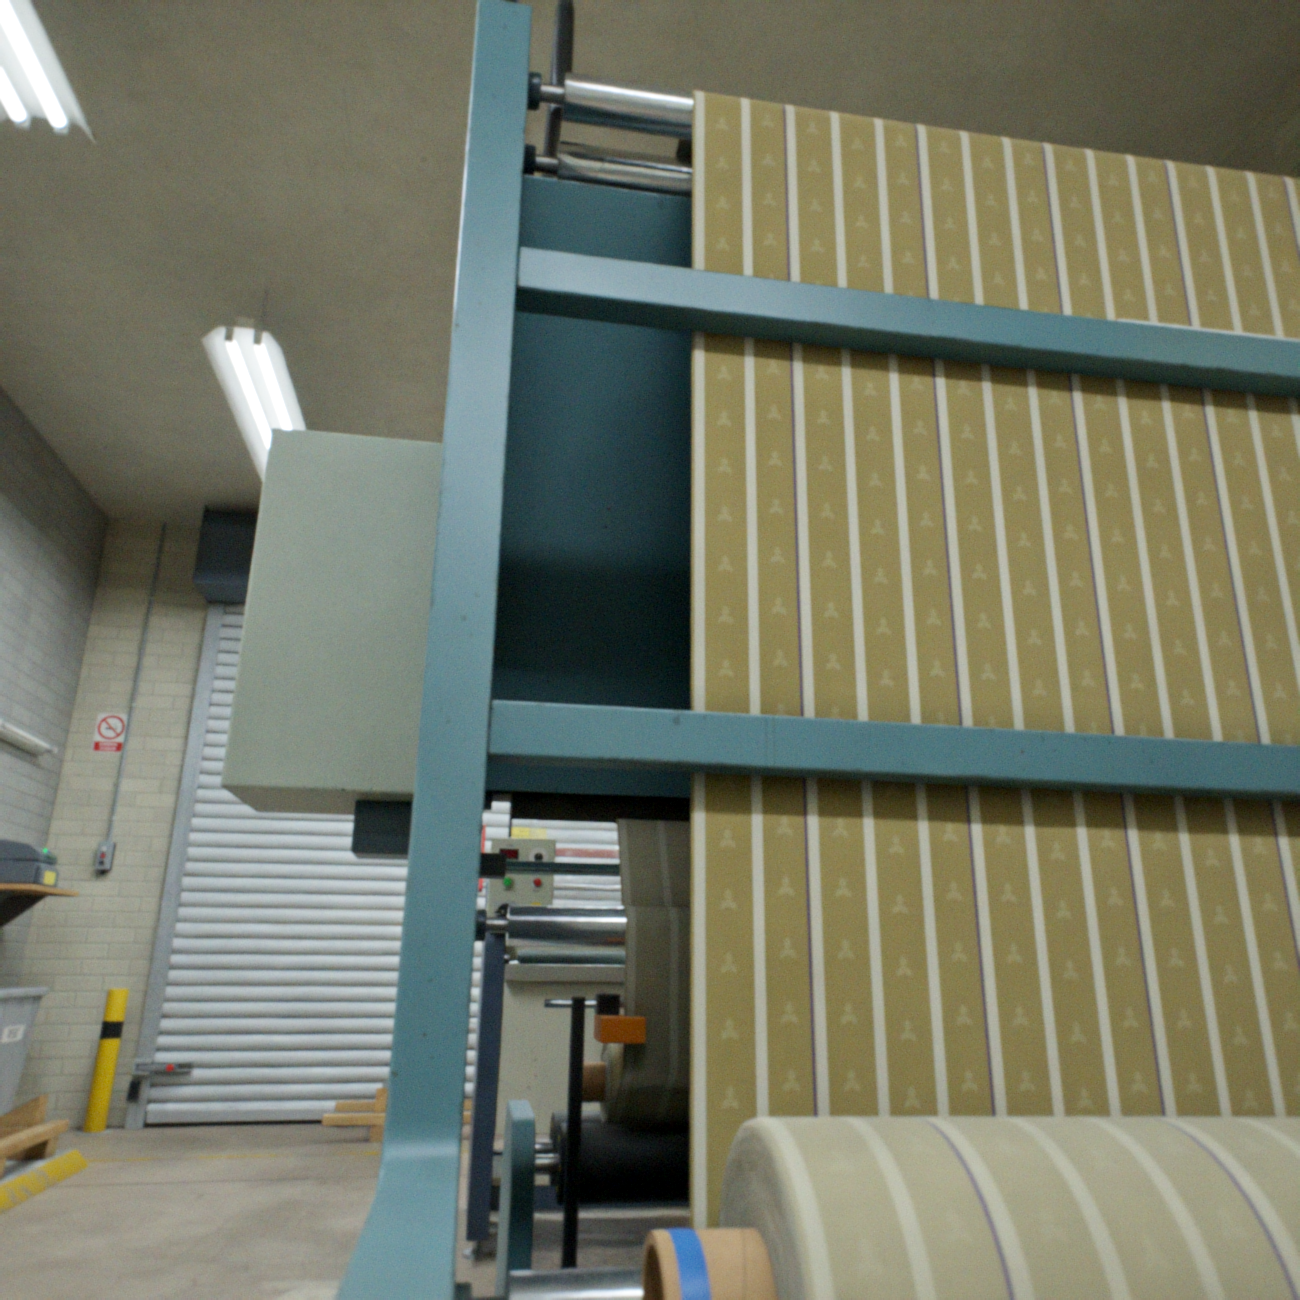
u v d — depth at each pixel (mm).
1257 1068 1132
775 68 2779
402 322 3890
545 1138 4576
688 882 1623
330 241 3465
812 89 2843
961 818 1158
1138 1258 666
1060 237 1437
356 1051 5058
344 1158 4071
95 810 5217
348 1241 2870
